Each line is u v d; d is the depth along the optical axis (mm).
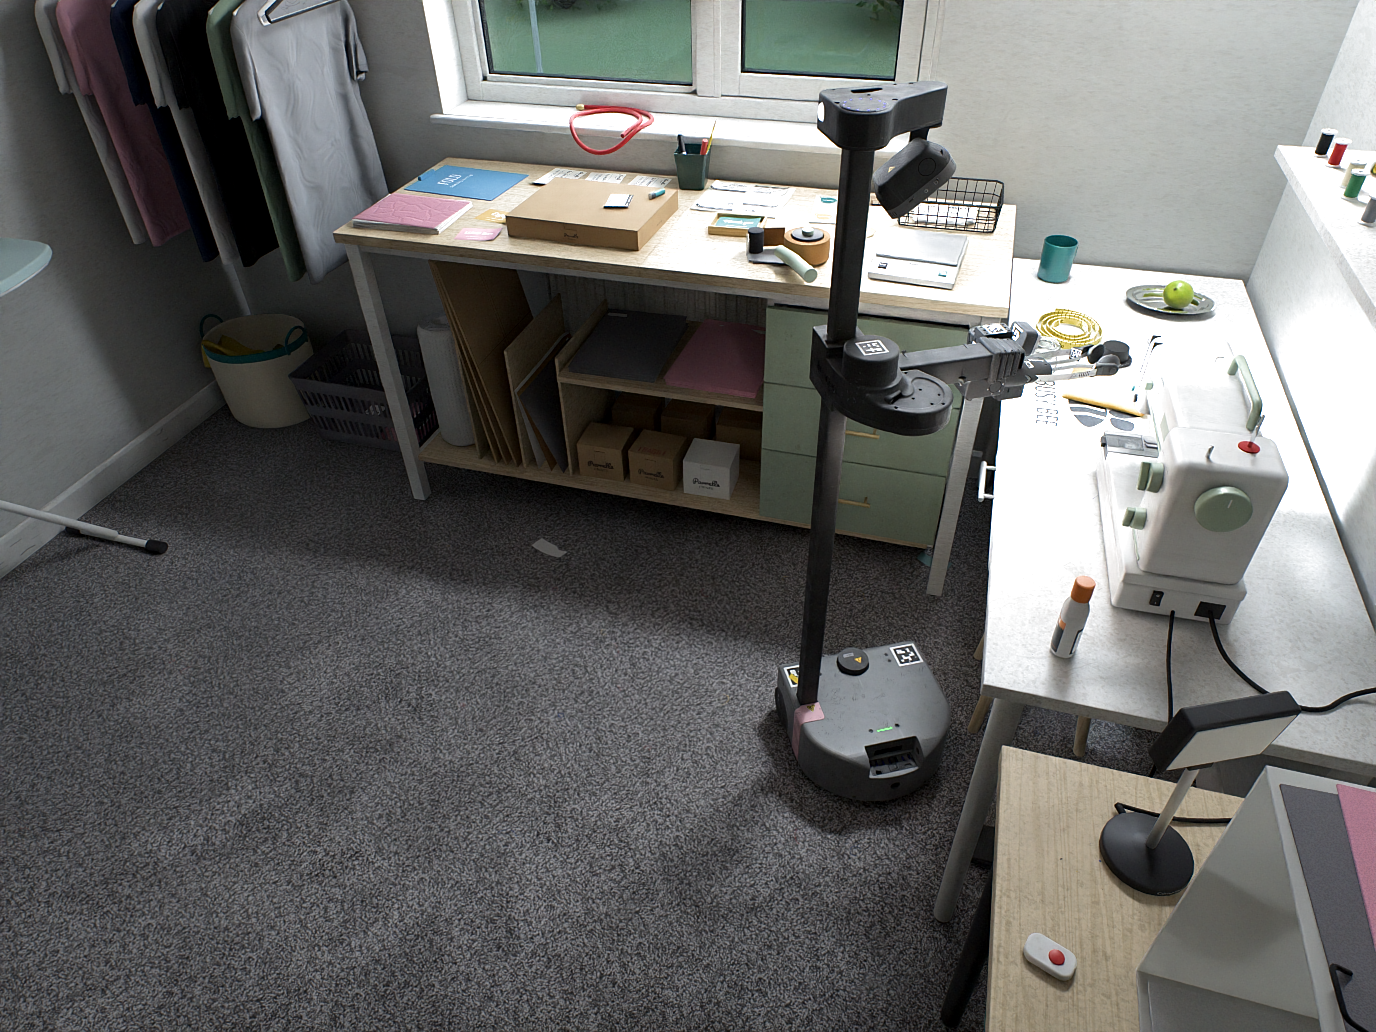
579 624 2429
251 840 1949
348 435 3076
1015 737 2120
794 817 1969
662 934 1775
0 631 2448
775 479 2403
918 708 1991
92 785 2065
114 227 2786
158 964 1748
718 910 1811
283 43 2295
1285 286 2045
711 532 2713
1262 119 2089
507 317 2643
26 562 2666
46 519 2478
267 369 3042
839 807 1986
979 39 2155
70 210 2640
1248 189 2185
